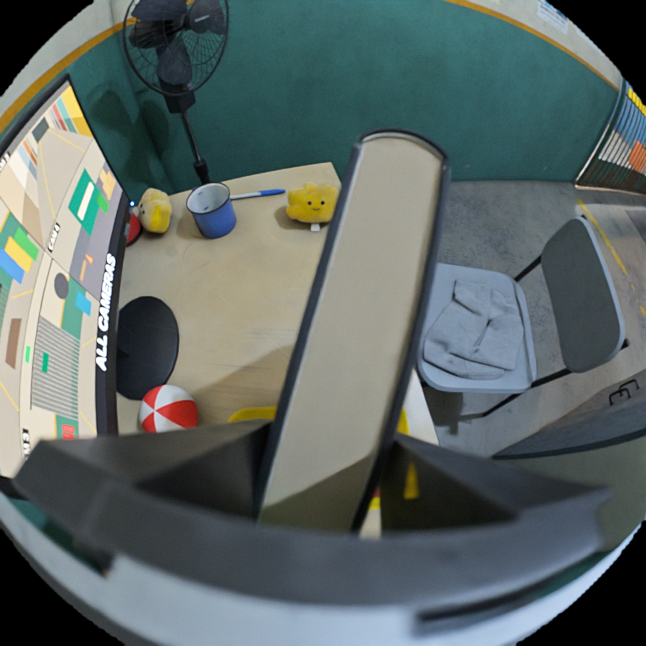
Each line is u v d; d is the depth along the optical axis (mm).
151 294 528
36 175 210
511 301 854
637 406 479
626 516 293
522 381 743
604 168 1663
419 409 440
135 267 557
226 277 543
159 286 536
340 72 1017
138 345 466
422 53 957
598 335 509
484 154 1571
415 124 1326
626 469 360
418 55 967
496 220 1622
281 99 1085
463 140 1456
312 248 570
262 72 950
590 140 1444
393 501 77
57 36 212
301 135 1279
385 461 86
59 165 255
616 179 1806
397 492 75
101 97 596
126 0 427
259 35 798
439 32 852
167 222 565
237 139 1211
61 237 268
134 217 557
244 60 882
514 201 1715
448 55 964
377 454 88
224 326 500
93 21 364
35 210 216
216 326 500
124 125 784
